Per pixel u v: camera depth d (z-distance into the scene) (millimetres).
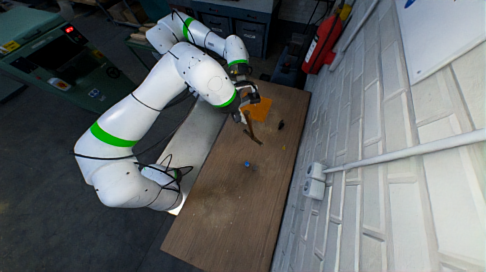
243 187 884
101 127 392
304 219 548
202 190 877
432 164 210
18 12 1410
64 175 1783
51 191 1700
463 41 220
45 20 1344
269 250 744
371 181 306
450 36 242
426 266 181
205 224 797
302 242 507
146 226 1538
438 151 208
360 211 310
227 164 949
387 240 237
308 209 544
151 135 2030
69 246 1463
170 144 1086
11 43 1216
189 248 749
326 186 477
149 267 1387
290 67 1840
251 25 2299
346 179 387
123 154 424
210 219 808
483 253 143
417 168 230
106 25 3315
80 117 2171
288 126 1077
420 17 322
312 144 759
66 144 1972
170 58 385
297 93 1223
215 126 1156
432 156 213
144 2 2801
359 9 773
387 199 261
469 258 150
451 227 170
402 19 381
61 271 1376
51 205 1633
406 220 219
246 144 1013
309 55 1128
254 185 889
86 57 1786
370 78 444
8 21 1336
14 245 1468
